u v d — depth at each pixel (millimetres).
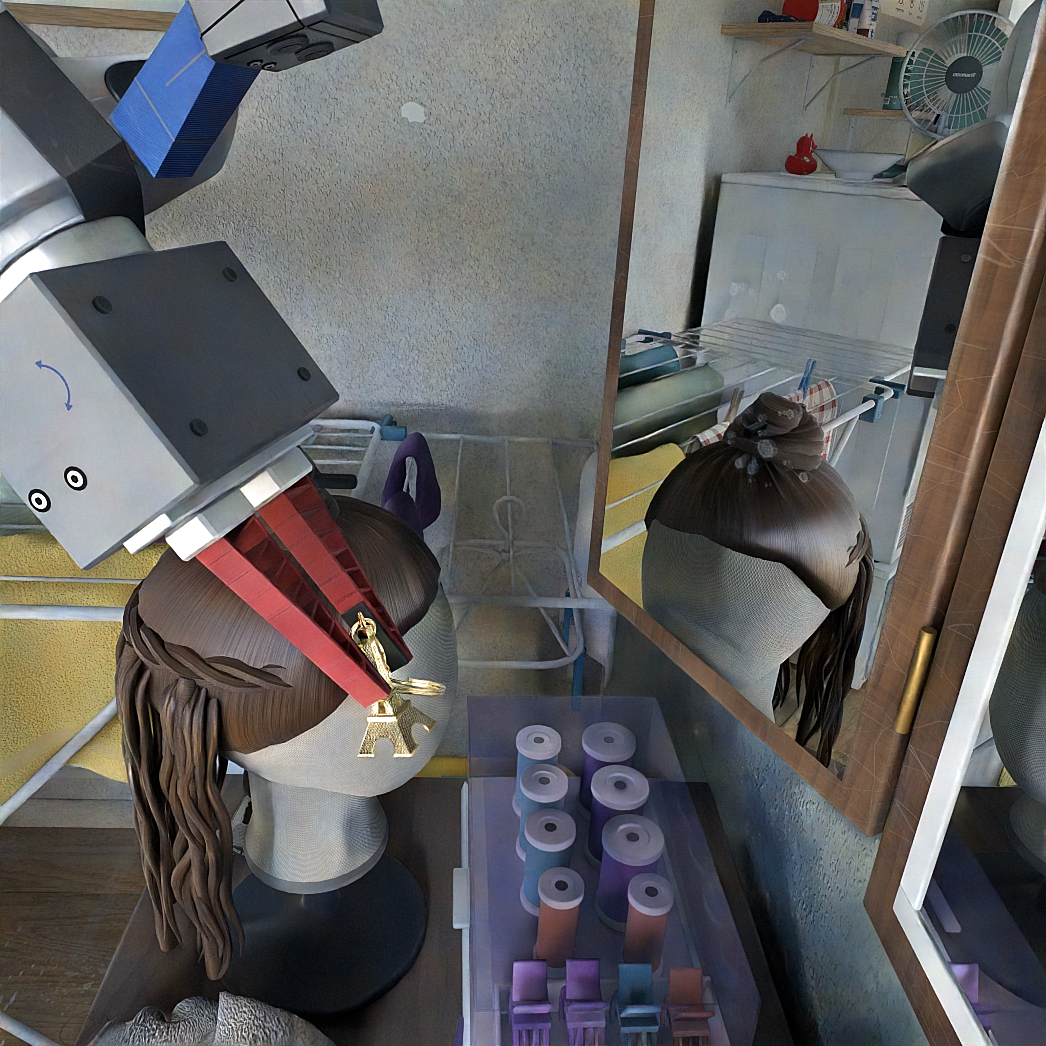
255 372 326
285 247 1282
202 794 477
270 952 596
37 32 1159
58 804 1690
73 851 1662
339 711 473
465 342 1349
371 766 508
